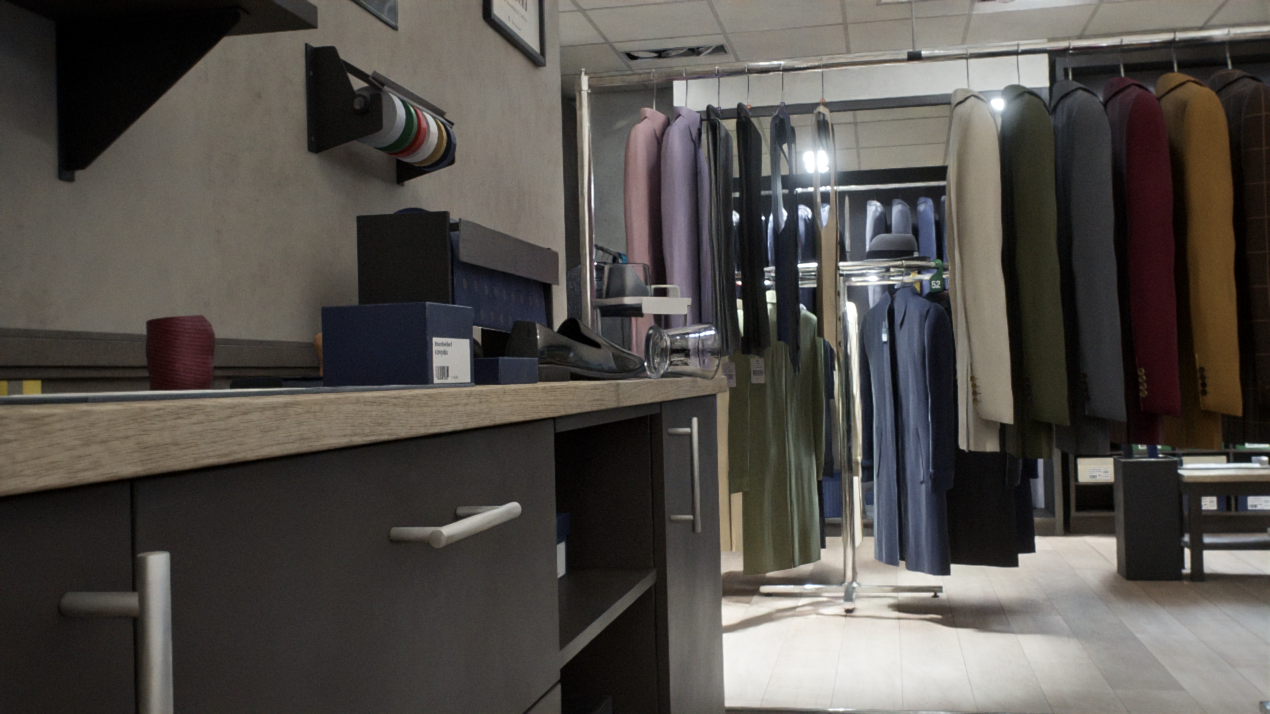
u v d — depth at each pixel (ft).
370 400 2.446
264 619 2.142
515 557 3.577
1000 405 8.167
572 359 6.064
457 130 8.515
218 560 2.002
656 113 9.249
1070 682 11.797
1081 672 12.166
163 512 1.855
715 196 9.034
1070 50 8.885
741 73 9.327
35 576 1.574
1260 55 22.069
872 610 15.588
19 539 1.547
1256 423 8.060
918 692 11.581
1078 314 8.124
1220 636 13.576
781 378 15.351
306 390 2.595
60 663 1.616
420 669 2.837
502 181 9.491
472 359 4.381
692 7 19.405
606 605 4.998
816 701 11.365
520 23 10.001
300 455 2.300
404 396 2.618
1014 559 15.055
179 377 4.031
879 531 15.603
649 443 5.962
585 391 4.187
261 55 5.838
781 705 11.262
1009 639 13.716
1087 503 23.064
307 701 2.289
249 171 5.694
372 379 4.081
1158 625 14.229
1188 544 17.268
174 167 5.090
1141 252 8.036
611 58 22.377
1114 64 21.905
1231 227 7.964
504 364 4.557
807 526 15.663
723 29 20.674
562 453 6.029
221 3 4.207
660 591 5.965
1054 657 12.818
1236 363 7.913
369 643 2.567
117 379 4.668
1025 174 8.129
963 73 22.120
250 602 2.097
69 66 4.399
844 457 16.547
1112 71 22.969
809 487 15.746
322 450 2.444
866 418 15.858
